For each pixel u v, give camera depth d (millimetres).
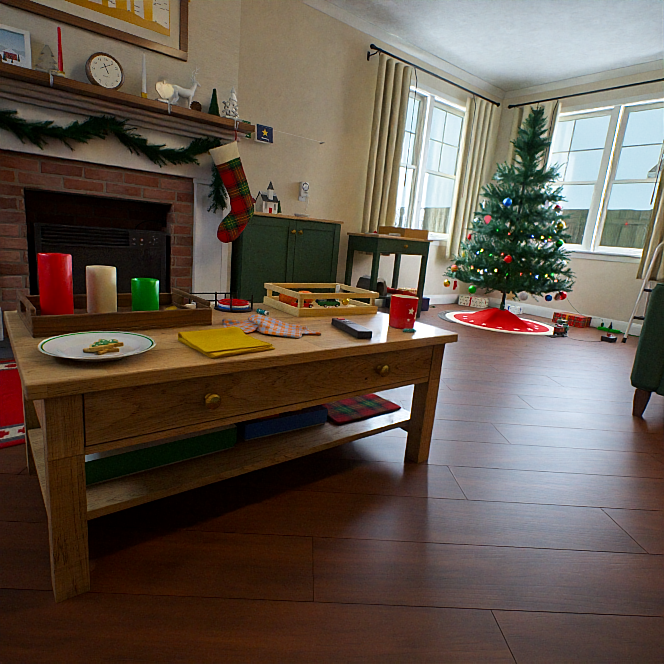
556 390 2281
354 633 783
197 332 993
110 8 2300
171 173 2640
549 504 1240
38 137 2170
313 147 3659
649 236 4001
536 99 4771
